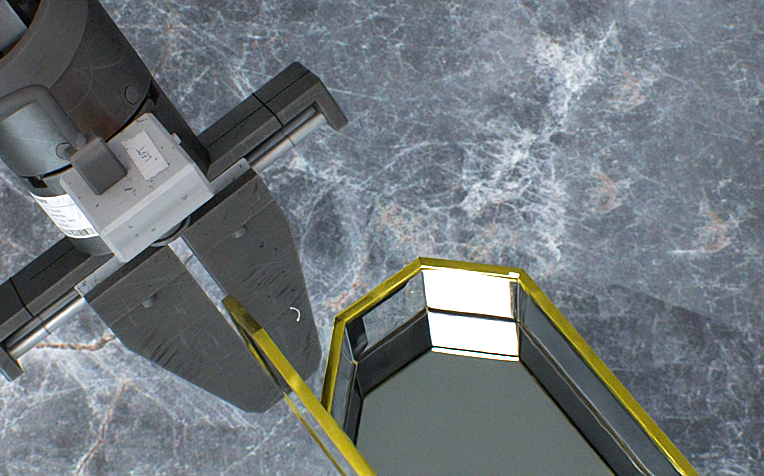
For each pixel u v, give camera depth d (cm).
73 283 63.0
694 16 95.1
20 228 91.4
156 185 55.0
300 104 64.0
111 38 60.2
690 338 92.2
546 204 93.0
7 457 89.4
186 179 55.0
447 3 94.6
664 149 93.8
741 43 95.0
